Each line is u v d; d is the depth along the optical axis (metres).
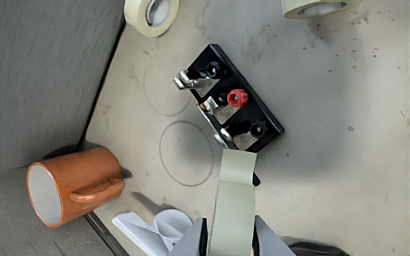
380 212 0.241
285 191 0.286
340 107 0.245
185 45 0.318
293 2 0.201
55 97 0.339
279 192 0.289
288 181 0.282
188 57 0.318
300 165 0.273
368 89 0.231
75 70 0.336
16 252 0.380
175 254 0.134
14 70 0.277
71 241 0.433
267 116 0.270
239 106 0.269
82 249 0.432
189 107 0.329
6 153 0.335
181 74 0.281
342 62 0.238
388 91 0.223
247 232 0.144
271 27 0.265
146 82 0.357
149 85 0.355
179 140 0.345
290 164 0.278
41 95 0.322
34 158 0.377
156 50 0.340
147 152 0.376
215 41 0.298
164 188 0.372
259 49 0.275
